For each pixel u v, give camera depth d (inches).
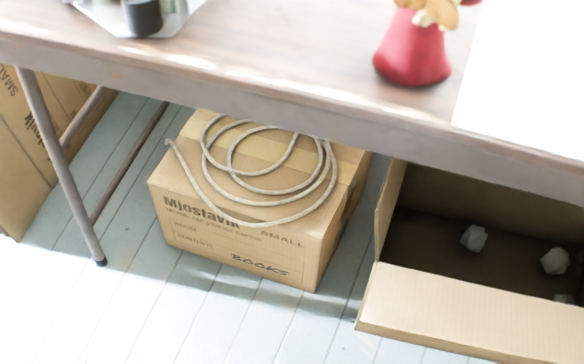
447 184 51.90
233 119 49.26
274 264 49.82
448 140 25.02
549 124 24.76
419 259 53.56
